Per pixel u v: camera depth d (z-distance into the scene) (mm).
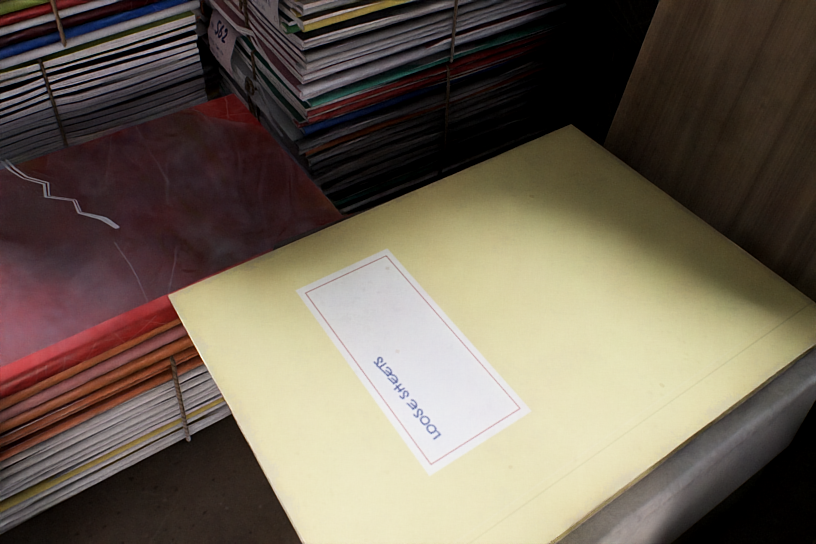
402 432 387
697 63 531
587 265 481
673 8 540
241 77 739
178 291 454
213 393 552
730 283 473
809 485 558
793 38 475
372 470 371
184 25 747
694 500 411
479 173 547
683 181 553
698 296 464
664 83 554
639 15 710
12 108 684
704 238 503
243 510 526
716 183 532
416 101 714
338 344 428
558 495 364
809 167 478
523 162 558
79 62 702
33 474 494
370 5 616
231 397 400
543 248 491
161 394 523
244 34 708
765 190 504
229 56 737
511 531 350
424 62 692
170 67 762
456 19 675
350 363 418
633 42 727
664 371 421
